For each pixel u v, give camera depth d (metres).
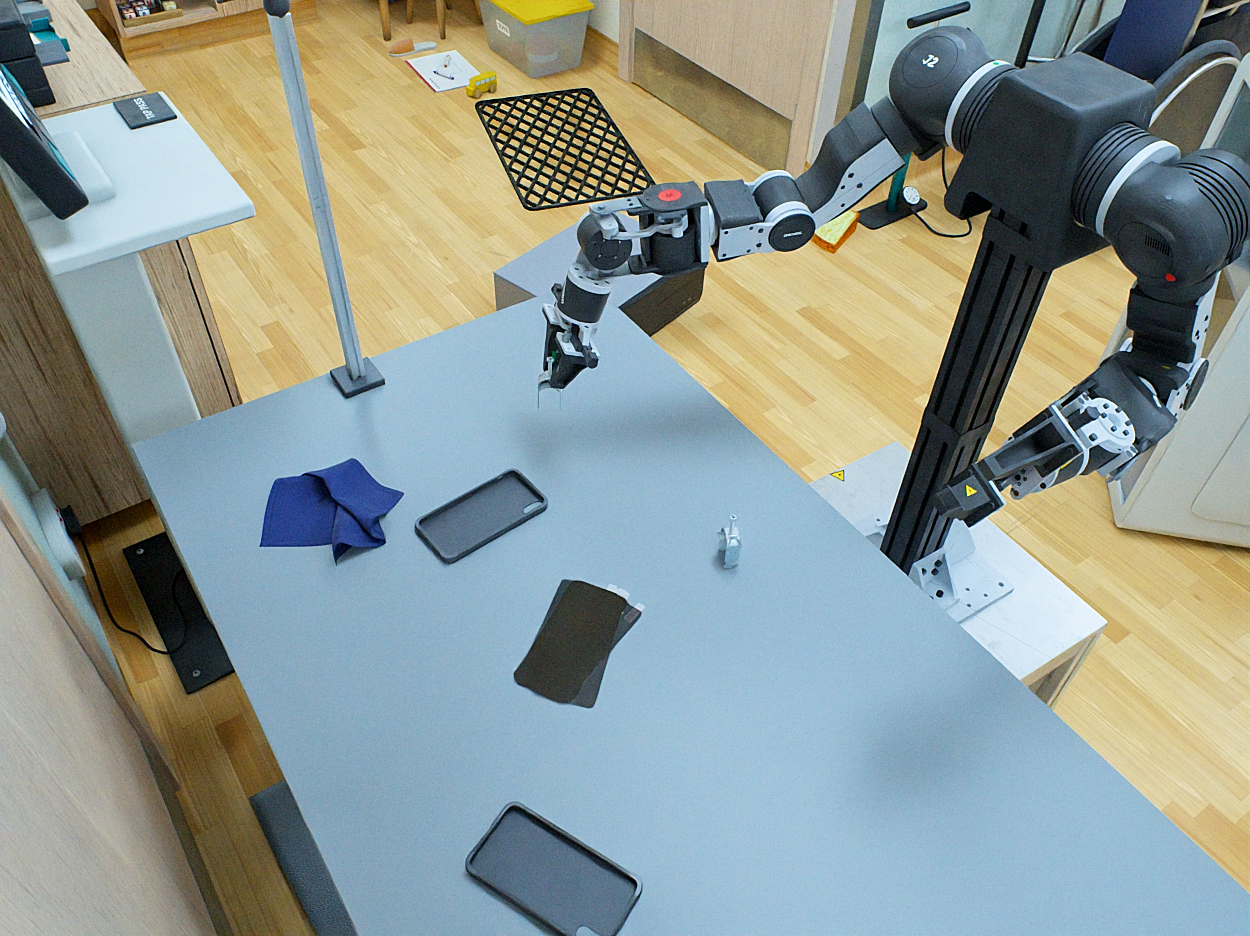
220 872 1.648
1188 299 0.956
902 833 0.986
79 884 0.731
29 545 1.271
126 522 2.171
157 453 1.330
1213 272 0.944
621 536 1.247
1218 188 0.874
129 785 1.228
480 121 3.483
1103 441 0.902
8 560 1.129
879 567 1.221
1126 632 2.025
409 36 3.964
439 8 3.872
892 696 1.095
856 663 1.124
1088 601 2.078
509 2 3.631
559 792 1.009
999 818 0.999
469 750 1.039
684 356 2.608
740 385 2.532
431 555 1.219
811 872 0.957
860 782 1.023
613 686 1.096
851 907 0.935
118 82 1.617
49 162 1.198
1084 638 1.439
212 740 1.814
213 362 1.978
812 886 0.948
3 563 1.084
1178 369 1.026
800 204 1.159
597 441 1.364
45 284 1.696
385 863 0.955
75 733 1.022
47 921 0.606
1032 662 1.407
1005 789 1.021
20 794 0.686
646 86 3.646
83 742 1.044
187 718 1.844
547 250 2.642
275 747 1.036
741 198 1.160
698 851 0.969
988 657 1.133
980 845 0.980
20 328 1.717
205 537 1.231
